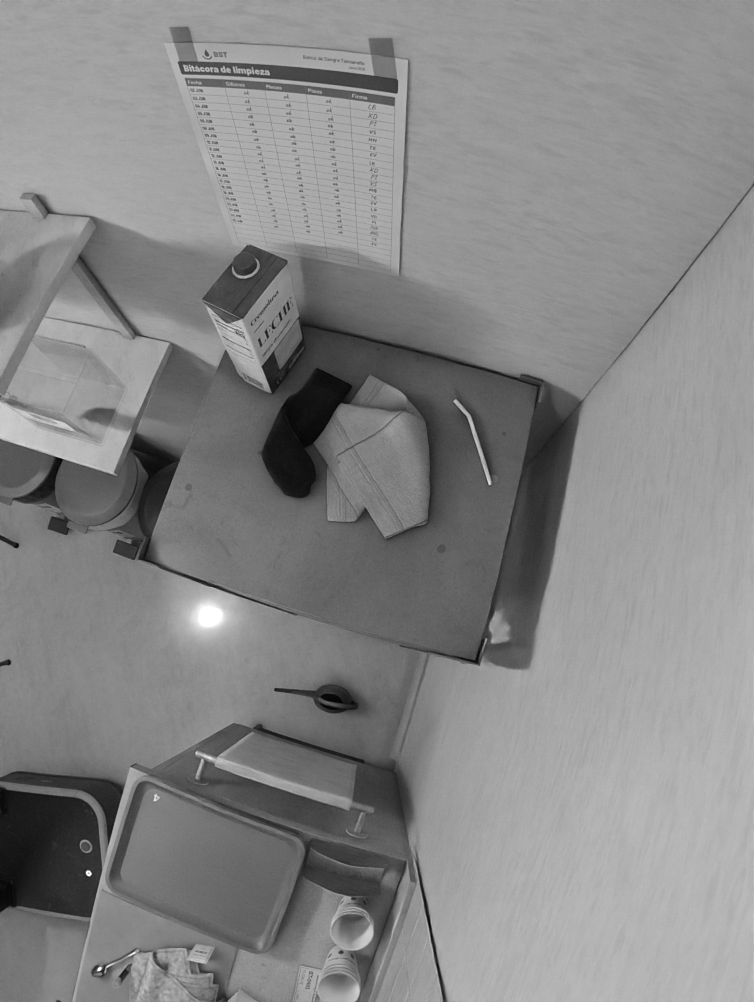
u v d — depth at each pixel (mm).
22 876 1444
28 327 583
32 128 476
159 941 868
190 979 819
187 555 680
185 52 363
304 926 885
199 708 1841
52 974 1550
